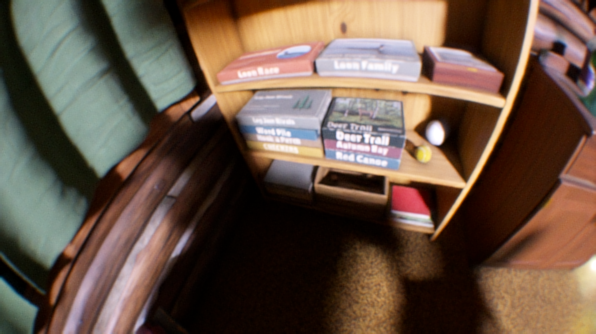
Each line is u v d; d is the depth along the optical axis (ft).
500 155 1.967
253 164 3.417
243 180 4.015
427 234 2.991
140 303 1.836
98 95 0.985
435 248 2.794
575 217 0.794
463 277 2.335
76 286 1.061
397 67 1.459
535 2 0.484
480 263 2.086
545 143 1.046
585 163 0.544
